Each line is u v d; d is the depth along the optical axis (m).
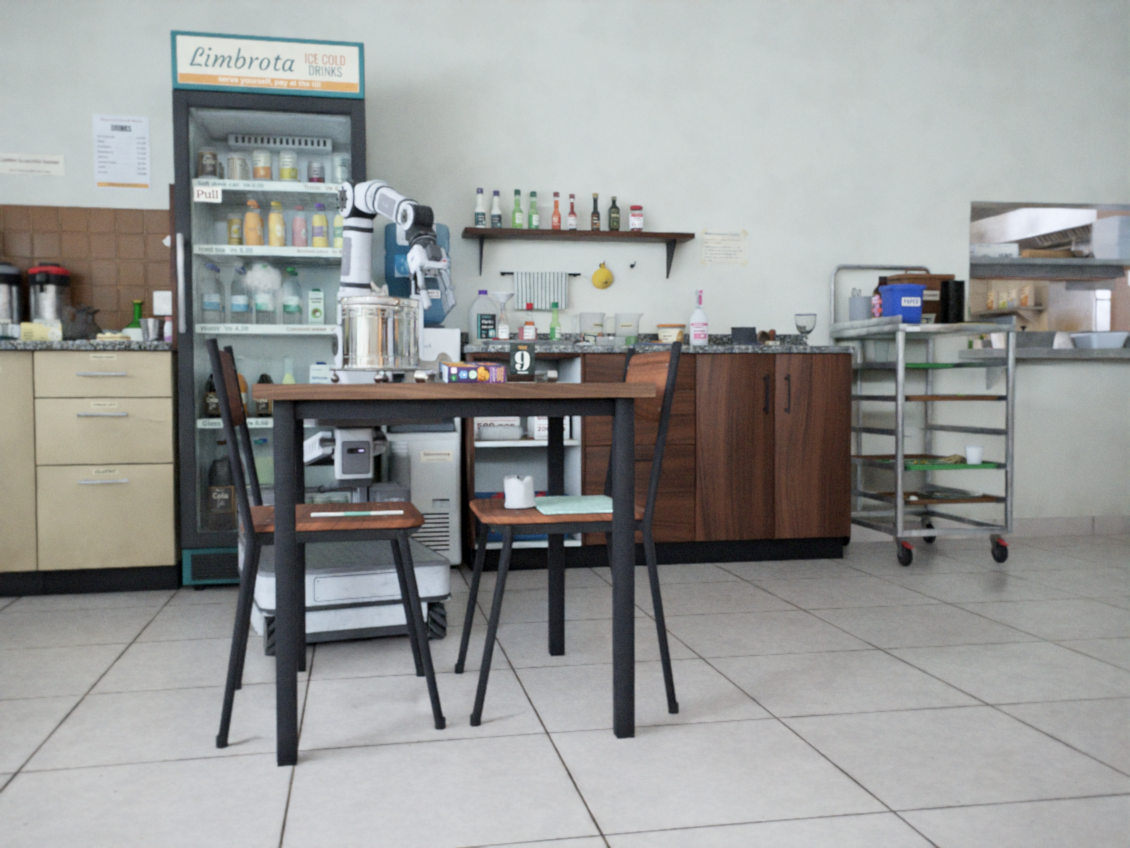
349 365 2.266
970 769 2.064
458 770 2.057
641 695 2.542
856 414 4.953
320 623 2.922
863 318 4.724
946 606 3.547
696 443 4.301
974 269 5.286
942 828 1.793
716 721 2.347
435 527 4.233
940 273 5.008
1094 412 5.189
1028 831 1.785
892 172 4.943
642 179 4.716
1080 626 3.265
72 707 2.483
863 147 4.910
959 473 5.064
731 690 2.582
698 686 2.616
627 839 1.747
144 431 3.775
